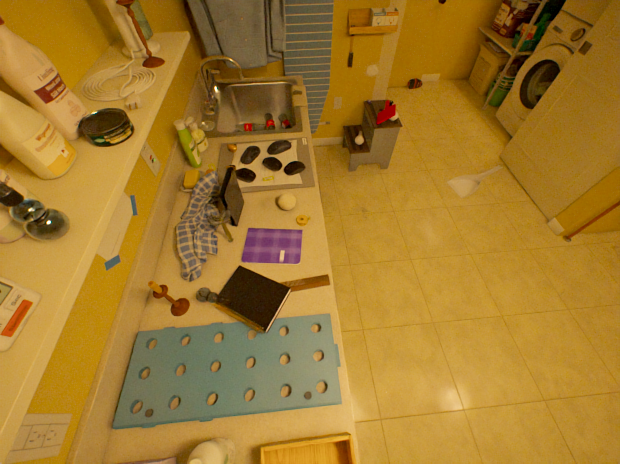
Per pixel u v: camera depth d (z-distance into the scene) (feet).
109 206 1.419
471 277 6.121
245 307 2.614
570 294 5.869
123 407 2.192
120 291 2.495
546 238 6.729
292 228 3.338
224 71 6.824
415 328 5.469
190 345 2.468
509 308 5.697
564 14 7.167
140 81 2.146
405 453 4.326
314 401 2.208
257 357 2.405
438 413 4.636
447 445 4.381
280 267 3.021
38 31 1.867
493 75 10.020
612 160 5.508
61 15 2.072
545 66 7.977
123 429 2.172
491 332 5.413
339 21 6.173
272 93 5.642
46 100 1.527
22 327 1.024
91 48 2.367
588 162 5.959
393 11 6.061
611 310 5.658
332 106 7.886
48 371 1.747
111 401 2.194
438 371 5.010
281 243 3.183
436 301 5.797
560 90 6.447
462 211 7.258
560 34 7.166
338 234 6.843
